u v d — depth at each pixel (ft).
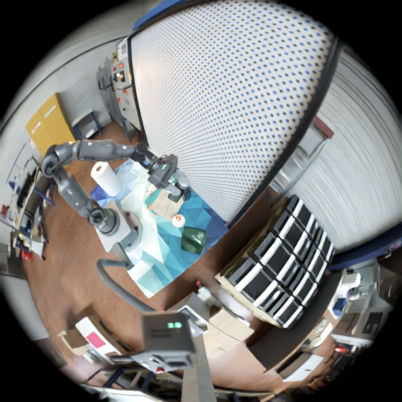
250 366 2.136
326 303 1.826
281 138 0.756
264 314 2.838
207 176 1.960
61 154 0.514
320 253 3.283
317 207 4.309
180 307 2.602
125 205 2.511
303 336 1.406
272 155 0.923
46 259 3.161
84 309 2.840
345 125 1.395
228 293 3.782
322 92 0.233
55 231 4.137
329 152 2.630
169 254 2.219
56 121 2.649
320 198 3.964
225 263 4.553
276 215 4.157
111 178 2.215
